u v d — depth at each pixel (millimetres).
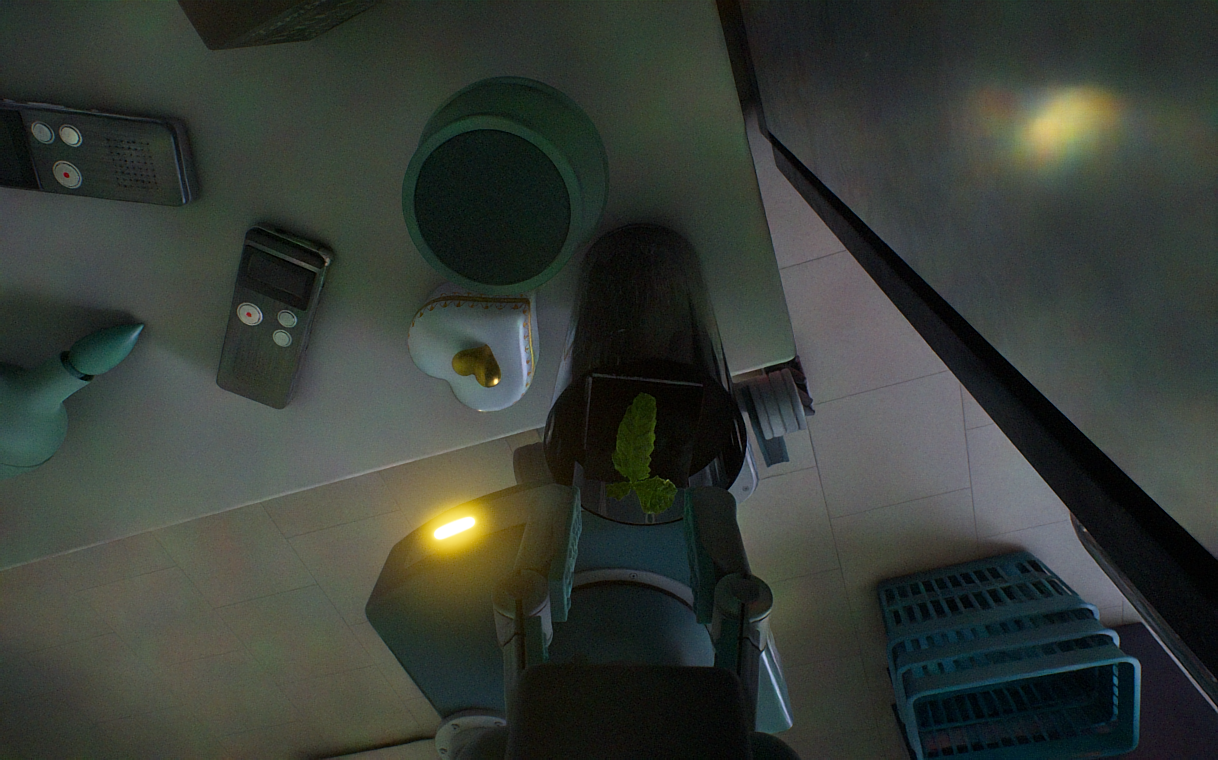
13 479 410
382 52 291
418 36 288
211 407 380
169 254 338
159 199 312
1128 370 254
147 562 1680
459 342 314
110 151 302
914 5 356
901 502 1507
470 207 192
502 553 504
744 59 1070
